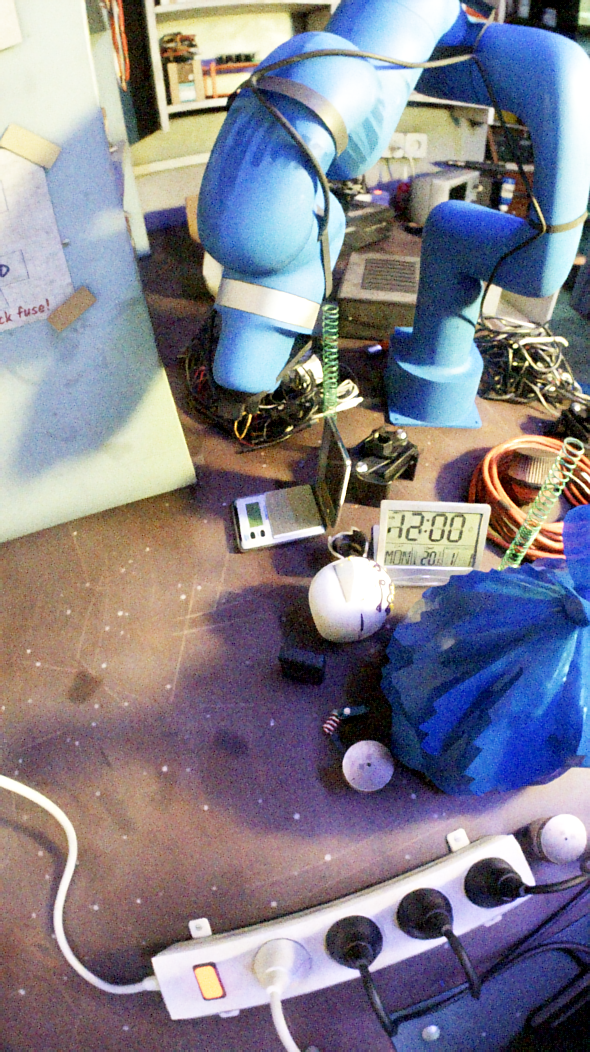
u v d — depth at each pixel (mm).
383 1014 162
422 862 309
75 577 474
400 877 293
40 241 280
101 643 428
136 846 317
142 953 263
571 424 547
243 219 225
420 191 1047
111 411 430
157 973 227
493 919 273
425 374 554
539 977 239
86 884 293
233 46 830
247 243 236
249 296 285
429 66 210
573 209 306
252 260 248
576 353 2330
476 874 261
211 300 856
